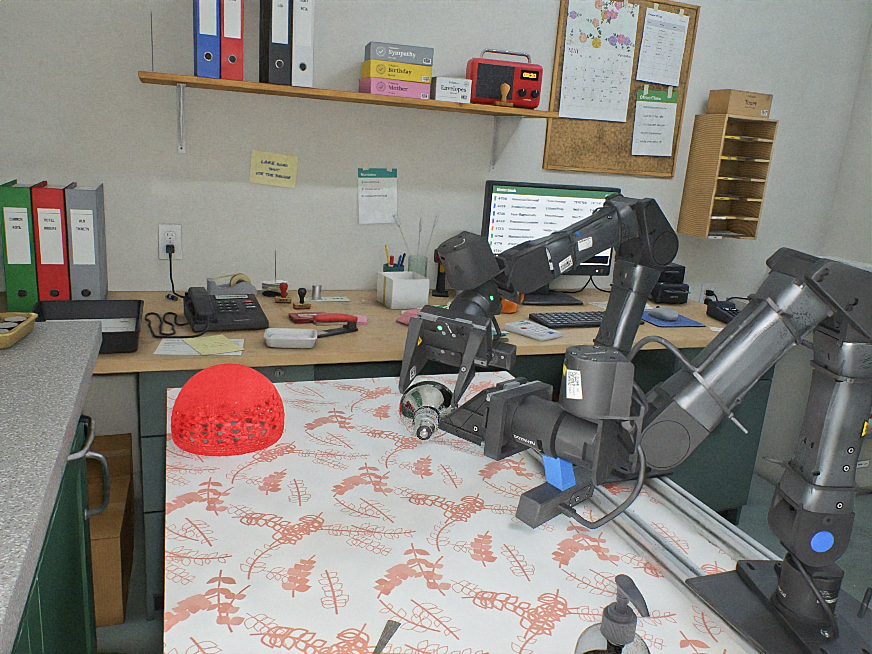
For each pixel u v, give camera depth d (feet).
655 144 9.067
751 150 9.420
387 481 3.733
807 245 10.548
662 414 2.357
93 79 6.711
